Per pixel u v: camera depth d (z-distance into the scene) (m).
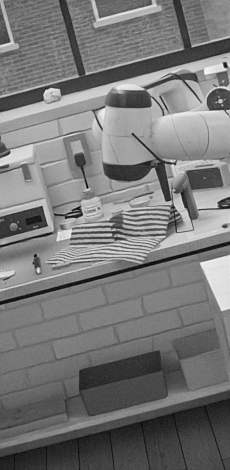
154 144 2.669
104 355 4.202
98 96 3.967
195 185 3.880
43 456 4.197
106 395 3.924
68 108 3.970
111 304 4.155
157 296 4.156
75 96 4.086
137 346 4.199
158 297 4.157
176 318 4.180
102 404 3.934
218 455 3.870
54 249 3.650
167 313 4.174
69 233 3.781
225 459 3.831
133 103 2.662
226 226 3.406
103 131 2.712
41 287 3.395
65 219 3.965
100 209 3.855
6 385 4.212
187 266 4.134
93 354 4.199
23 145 3.996
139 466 3.939
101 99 3.968
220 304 2.784
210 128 2.691
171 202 3.836
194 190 3.887
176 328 4.190
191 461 3.879
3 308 4.138
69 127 3.989
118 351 4.200
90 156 3.967
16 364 4.193
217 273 3.002
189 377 3.918
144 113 2.680
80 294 4.140
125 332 4.184
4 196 3.787
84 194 4.050
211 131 2.691
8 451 4.277
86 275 3.392
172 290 4.153
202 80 3.970
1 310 4.140
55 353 4.190
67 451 4.188
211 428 4.074
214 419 4.135
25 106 4.159
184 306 4.170
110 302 4.153
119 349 4.199
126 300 4.154
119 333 4.184
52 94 4.074
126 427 4.256
